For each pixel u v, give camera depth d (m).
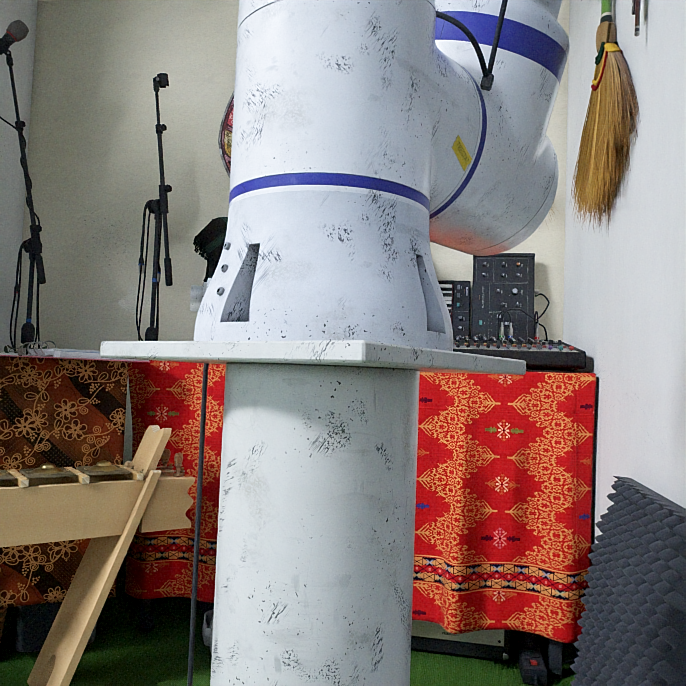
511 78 0.595
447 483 1.639
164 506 1.507
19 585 1.548
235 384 0.476
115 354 0.483
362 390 0.451
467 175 0.566
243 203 0.476
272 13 0.469
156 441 1.537
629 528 1.087
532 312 2.136
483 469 1.625
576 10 2.113
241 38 0.499
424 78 0.492
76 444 1.610
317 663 0.435
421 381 1.657
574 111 2.095
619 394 1.384
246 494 0.458
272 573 0.443
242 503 0.460
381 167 0.459
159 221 2.231
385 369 0.461
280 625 0.439
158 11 2.543
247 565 0.452
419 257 0.482
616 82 1.357
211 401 1.750
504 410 1.620
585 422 1.592
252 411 0.459
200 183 2.469
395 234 0.461
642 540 0.999
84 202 2.548
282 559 0.441
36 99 2.613
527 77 0.600
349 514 0.444
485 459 1.626
